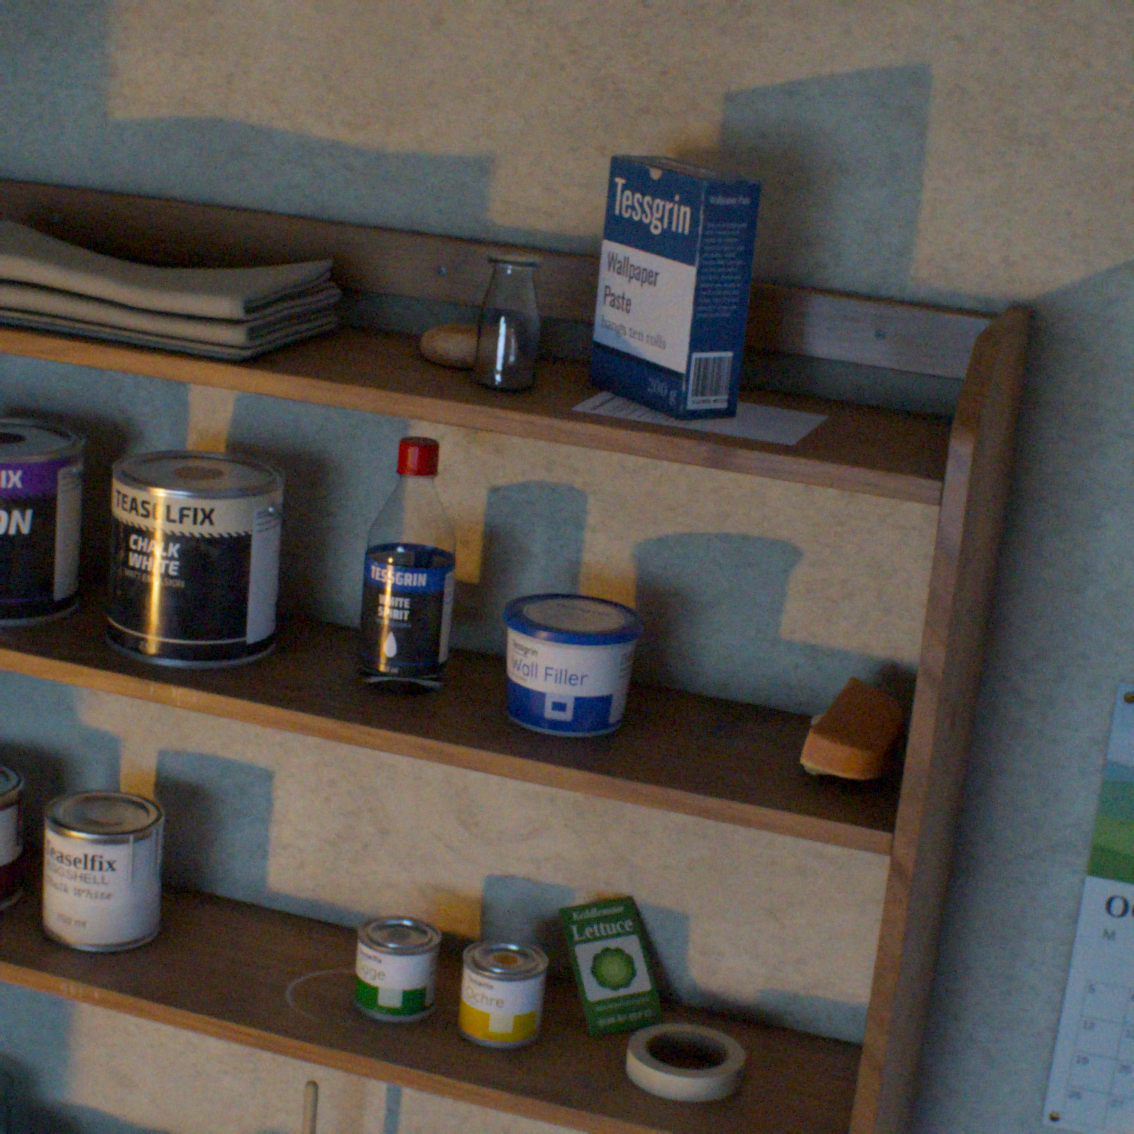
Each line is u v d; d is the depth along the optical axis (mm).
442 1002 2135
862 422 1916
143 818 2186
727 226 1831
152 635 2037
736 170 1982
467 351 1969
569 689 1948
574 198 2034
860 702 1941
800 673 2064
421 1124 2297
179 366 1928
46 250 2103
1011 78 1890
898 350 1952
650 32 1979
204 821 2298
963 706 1926
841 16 1924
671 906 2155
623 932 2146
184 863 2317
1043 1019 2063
